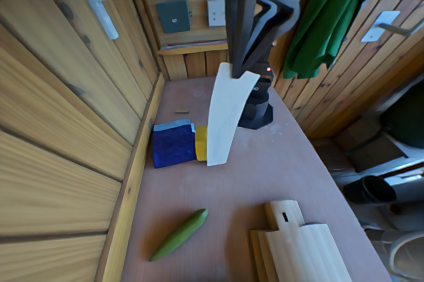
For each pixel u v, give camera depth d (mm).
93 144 245
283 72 669
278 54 643
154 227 306
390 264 642
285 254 227
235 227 295
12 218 128
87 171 227
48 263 153
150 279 251
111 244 242
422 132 745
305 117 1097
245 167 380
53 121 179
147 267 262
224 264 258
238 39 109
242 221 301
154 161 389
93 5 256
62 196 182
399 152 851
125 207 295
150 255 274
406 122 797
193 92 622
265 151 407
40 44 167
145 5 457
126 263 267
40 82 166
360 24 542
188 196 344
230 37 125
